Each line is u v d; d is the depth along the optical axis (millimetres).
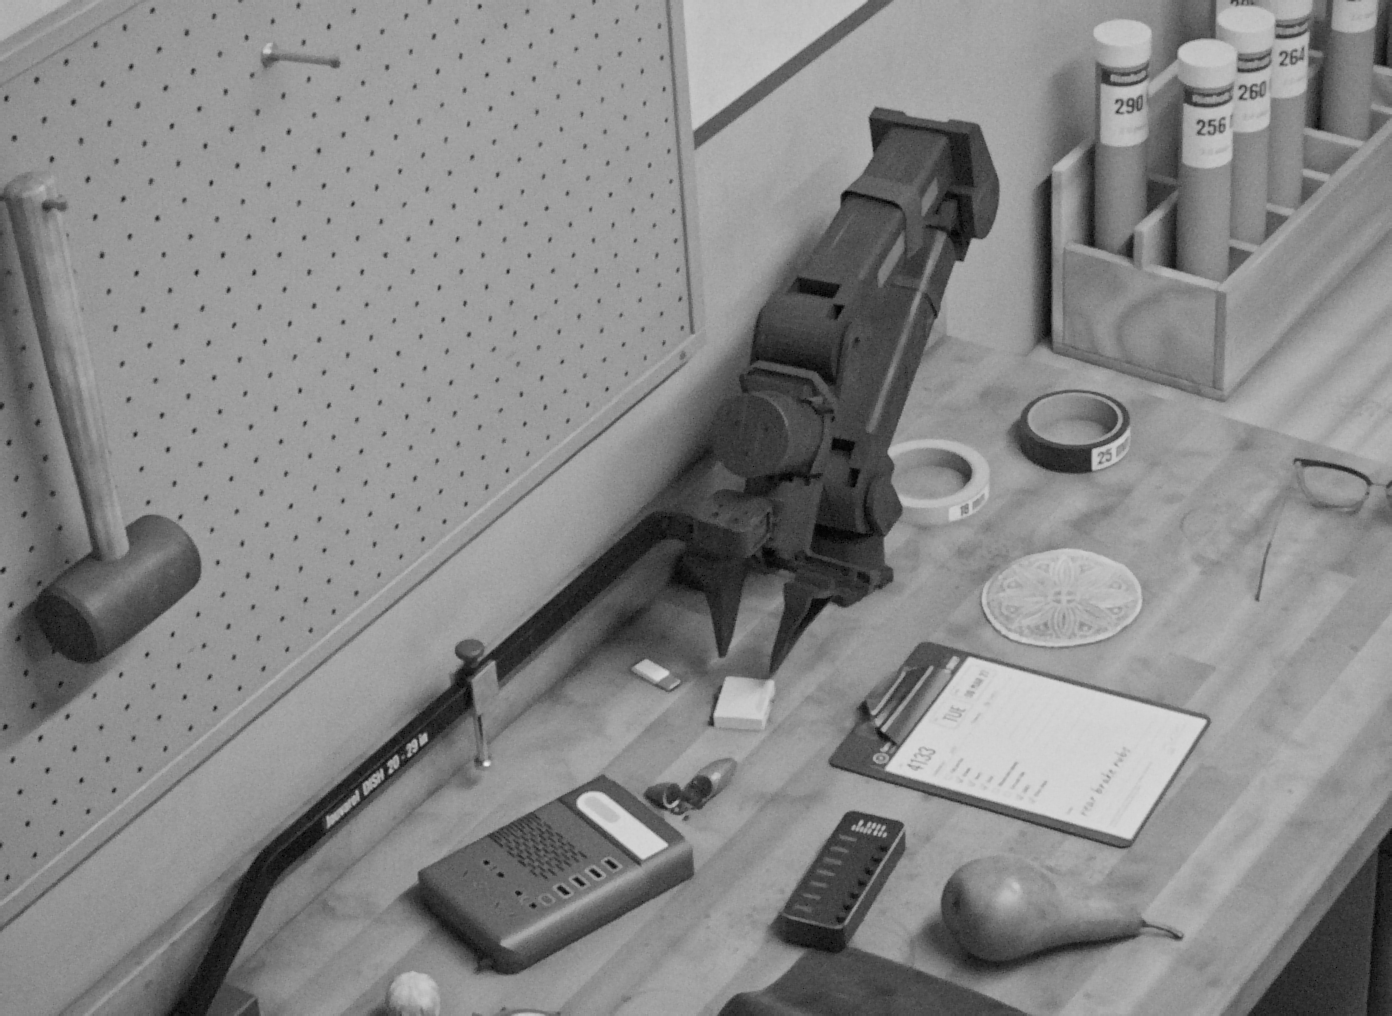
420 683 2495
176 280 2107
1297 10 3052
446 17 2262
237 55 2094
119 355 2082
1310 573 2675
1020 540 2735
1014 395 2912
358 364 2291
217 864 2346
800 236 2776
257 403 2211
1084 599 2659
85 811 2181
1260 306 3106
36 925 2198
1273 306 3132
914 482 2812
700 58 2572
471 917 2353
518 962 2339
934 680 2574
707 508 2470
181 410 2147
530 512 2554
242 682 2284
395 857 2456
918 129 2644
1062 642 2616
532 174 2400
